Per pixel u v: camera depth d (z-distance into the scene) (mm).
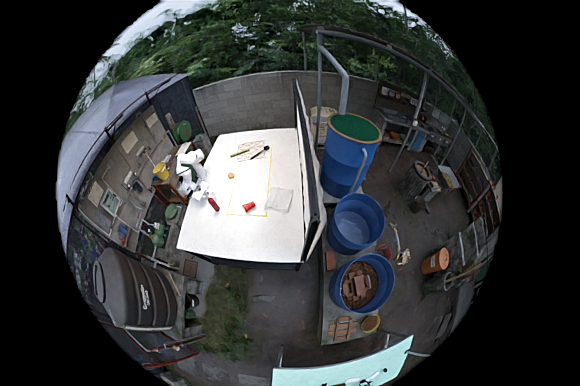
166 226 1868
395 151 2962
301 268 1809
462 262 569
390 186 2394
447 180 1748
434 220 1796
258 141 1925
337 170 1540
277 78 2564
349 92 2644
